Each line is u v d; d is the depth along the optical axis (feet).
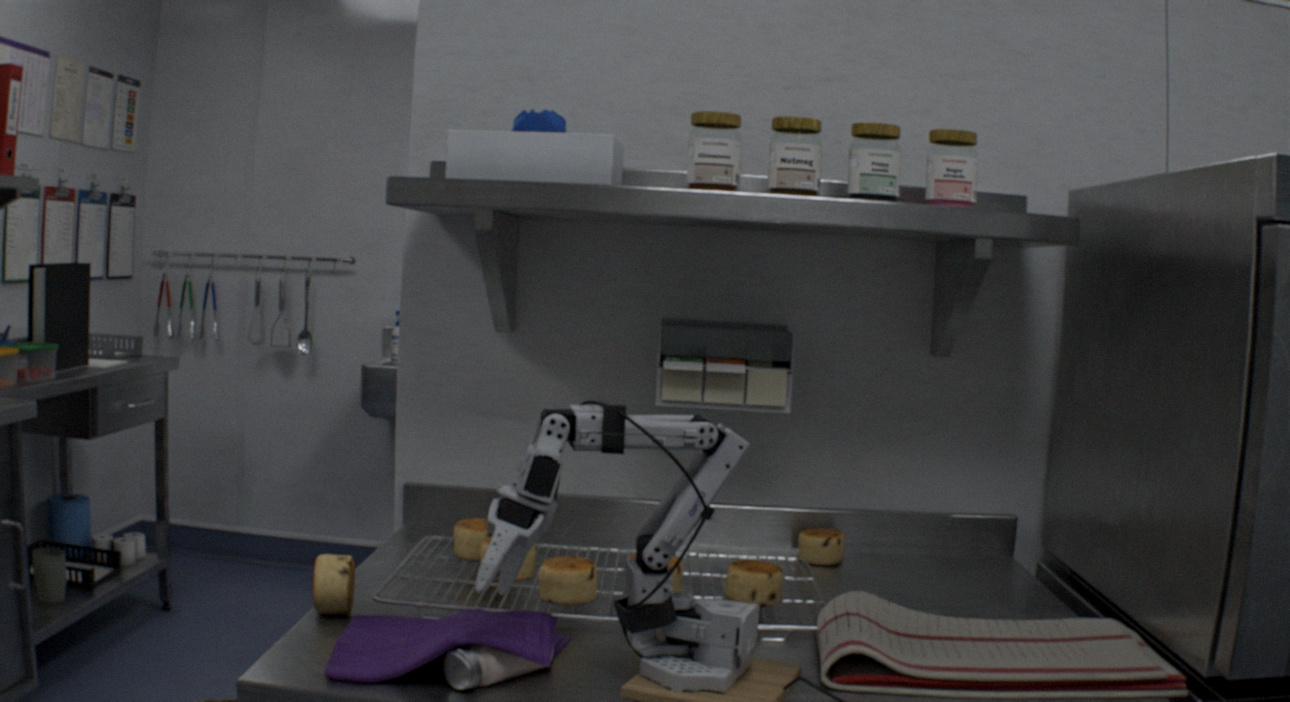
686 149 5.336
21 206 11.417
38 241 11.936
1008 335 5.323
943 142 4.923
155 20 14.444
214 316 14.554
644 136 5.341
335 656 3.440
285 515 14.939
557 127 4.873
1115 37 5.203
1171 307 3.832
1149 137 5.227
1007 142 5.265
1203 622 3.335
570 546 4.950
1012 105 5.252
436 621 3.546
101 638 11.231
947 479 5.380
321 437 14.846
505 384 5.443
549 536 5.396
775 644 3.943
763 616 4.054
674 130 5.333
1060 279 5.294
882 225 4.476
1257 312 3.190
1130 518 4.094
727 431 3.437
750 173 5.330
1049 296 5.302
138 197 14.547
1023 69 5.237
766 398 5.022
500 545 3.250
